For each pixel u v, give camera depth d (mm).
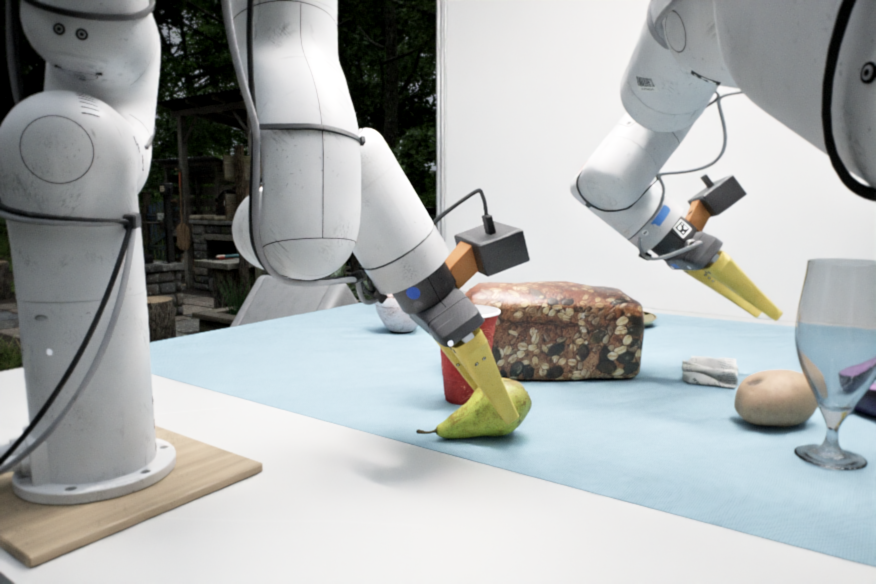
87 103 482
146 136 609
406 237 557
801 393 674
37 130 462
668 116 602
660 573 424
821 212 1250
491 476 575
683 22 412
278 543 462
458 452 627
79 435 507
